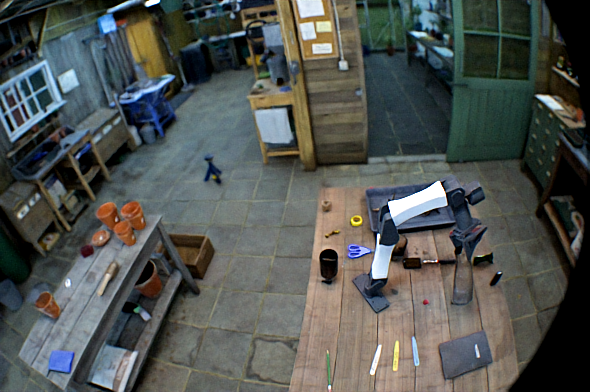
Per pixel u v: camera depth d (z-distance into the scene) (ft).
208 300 7.112
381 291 3.583
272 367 5.294
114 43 14.833
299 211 9.154
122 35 16.579
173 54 22.385
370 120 12.862
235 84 21.455
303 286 6.896
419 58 16.391
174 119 18.232
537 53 5.811
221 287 7.393
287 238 8.350
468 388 2.007
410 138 10.991
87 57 13.834
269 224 8.982
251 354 5.650
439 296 3.198
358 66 8.448
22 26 9.462
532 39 5.651
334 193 5.492
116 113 14.090
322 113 9.670
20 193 8.965
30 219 9.062
